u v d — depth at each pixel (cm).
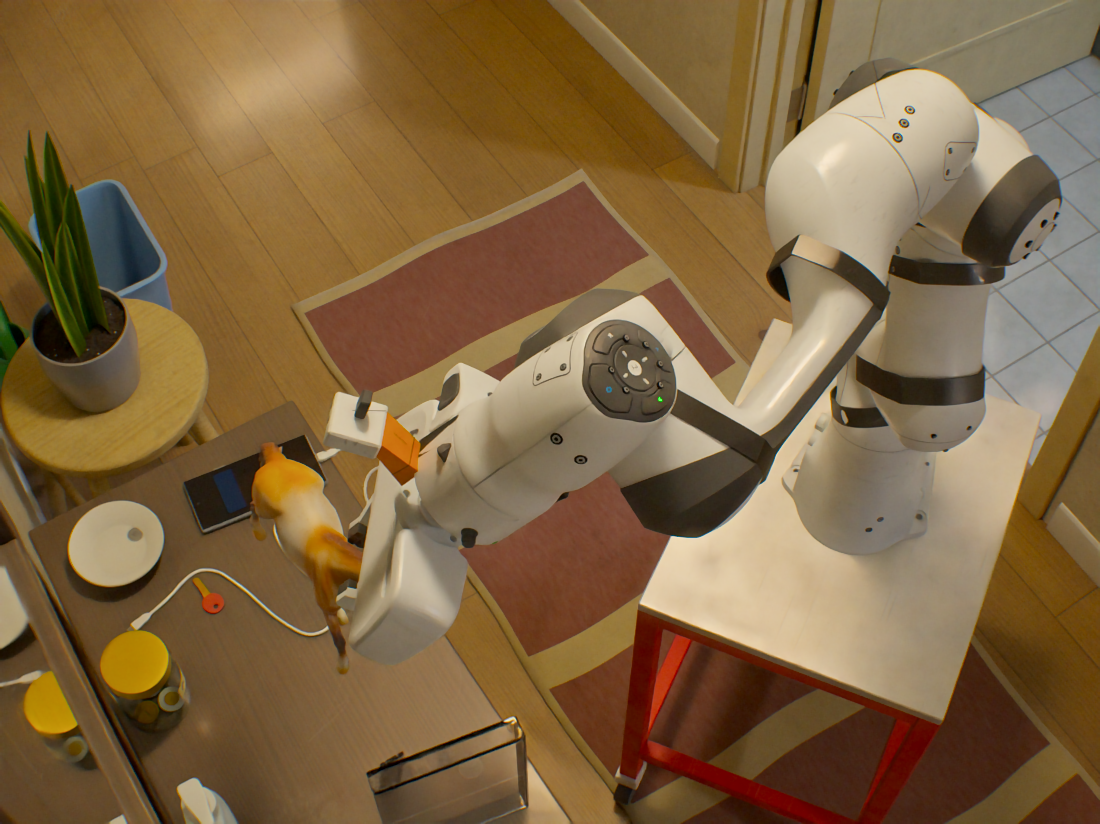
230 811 135.2
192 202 297.6
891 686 165.1
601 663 238.4
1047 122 312.0
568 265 286.8
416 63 321.2
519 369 94.2
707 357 273.8
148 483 165.0
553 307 280.9
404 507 102.4
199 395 213.8
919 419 143.1
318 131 309.1
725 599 171.7
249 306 281.8
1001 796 224.1
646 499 99.9
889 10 271.0
